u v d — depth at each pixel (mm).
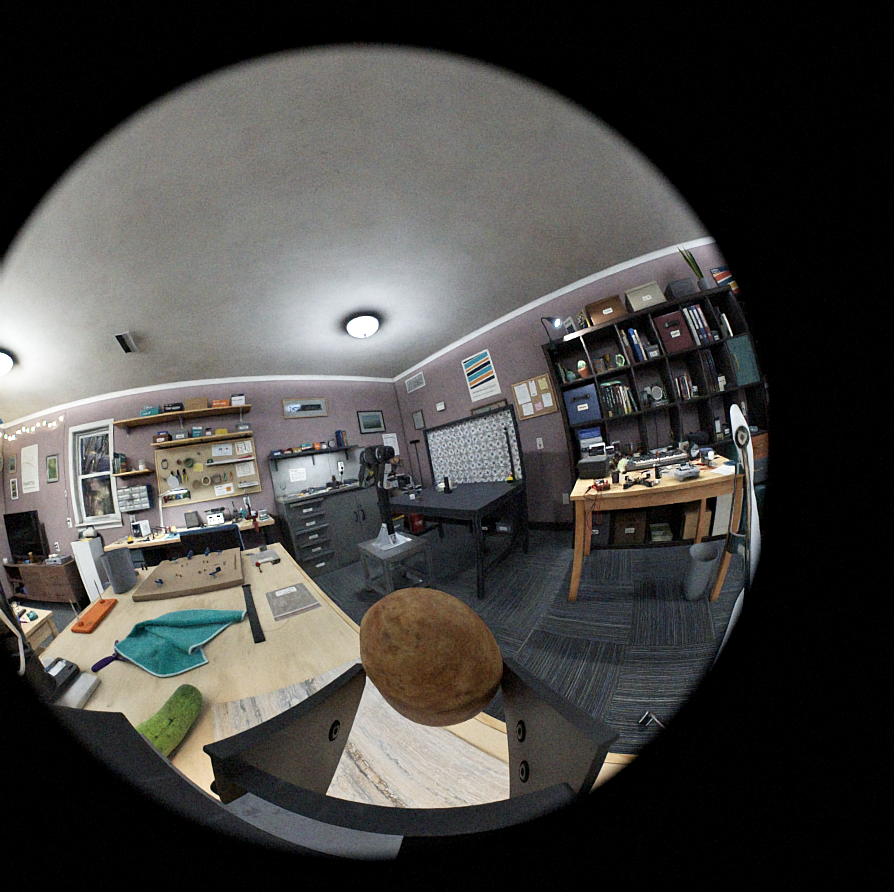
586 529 1214
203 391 2303
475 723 95
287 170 460
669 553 515
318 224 847
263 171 428
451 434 2455
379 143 368
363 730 114
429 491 2351
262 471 2586
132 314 897
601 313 946
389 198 715
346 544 2463
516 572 1458
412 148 388
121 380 1512
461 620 52
